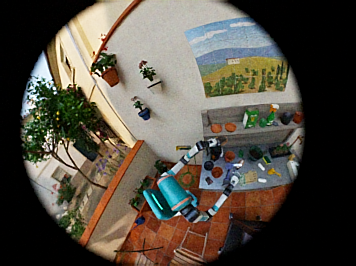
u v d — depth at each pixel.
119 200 0.844
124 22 0.243
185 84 0.588
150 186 1.281
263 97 0.296
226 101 0.526
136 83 0.732
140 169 1.403
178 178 1.557
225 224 0.413
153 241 0.508
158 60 0.501
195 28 0.225
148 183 1.271
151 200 0.308
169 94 0.713
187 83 0.575
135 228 0.772
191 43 0.321
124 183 1.030
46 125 0.621
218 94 0.518
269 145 0.419
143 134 1.412
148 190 0.388
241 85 0.365
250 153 0.532
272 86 0.190
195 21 0.186
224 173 0.617
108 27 0.370
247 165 0.503
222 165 0.698
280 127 0.206
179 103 0.744
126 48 0.452
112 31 0.296
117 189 0.888
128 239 0.535
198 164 1.527
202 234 0.440
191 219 0.260
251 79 0.285
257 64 0.187
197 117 0.775
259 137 0.491
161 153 1.722
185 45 0.350
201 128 0.852
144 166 1.511
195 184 1.281
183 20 0.202
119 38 0.370
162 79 0.624
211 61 0.365
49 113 0.694
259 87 0.276
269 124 0.287
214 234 0.361
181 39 0.322
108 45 0.426
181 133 1.036
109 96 1.015
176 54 0.424
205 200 0.929
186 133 1.001
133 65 0.583
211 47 0.290
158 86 0.576
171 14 0.180
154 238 0.562
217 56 0.318
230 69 0.336
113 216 0.628
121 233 0.542
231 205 0.610
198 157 1.318
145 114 0.842
